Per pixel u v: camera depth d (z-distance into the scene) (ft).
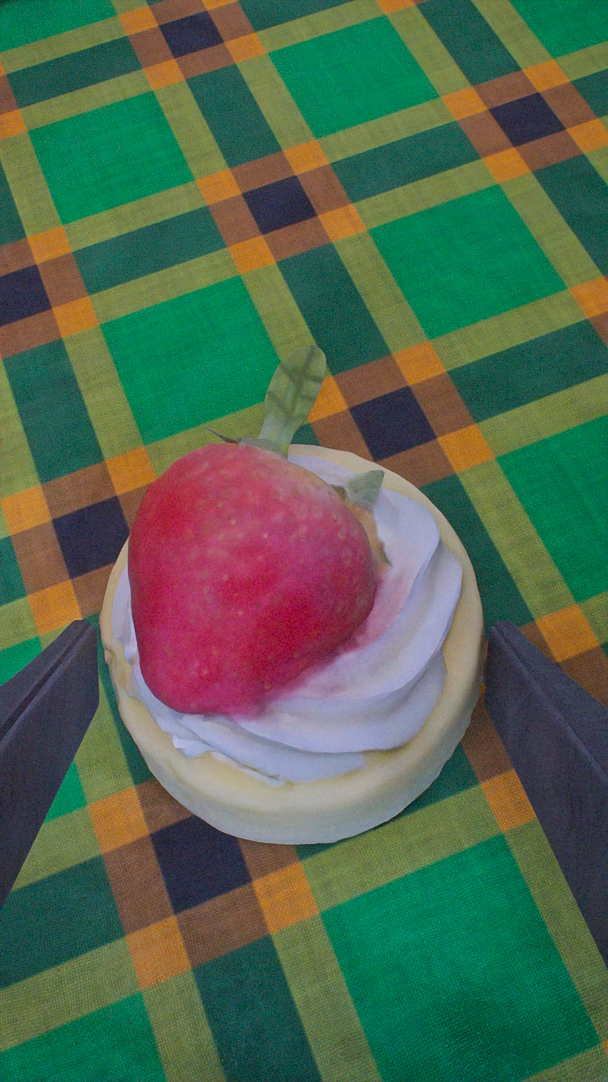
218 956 0.571
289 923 0.577
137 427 0.734
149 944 0.576
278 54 0.904
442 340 0.753
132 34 0.927
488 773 0.608
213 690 0.453
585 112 0.849
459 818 0.597
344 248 0.798
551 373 0.734
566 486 0.692
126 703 0.517
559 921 0.569
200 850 0.598
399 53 0.895
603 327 0.750
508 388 0.730
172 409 0.739
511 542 0.676
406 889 0.581
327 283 0.783
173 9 0.940
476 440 0.712
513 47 0.890
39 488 0.716
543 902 0.574
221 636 0.448
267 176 0.838
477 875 0.582
